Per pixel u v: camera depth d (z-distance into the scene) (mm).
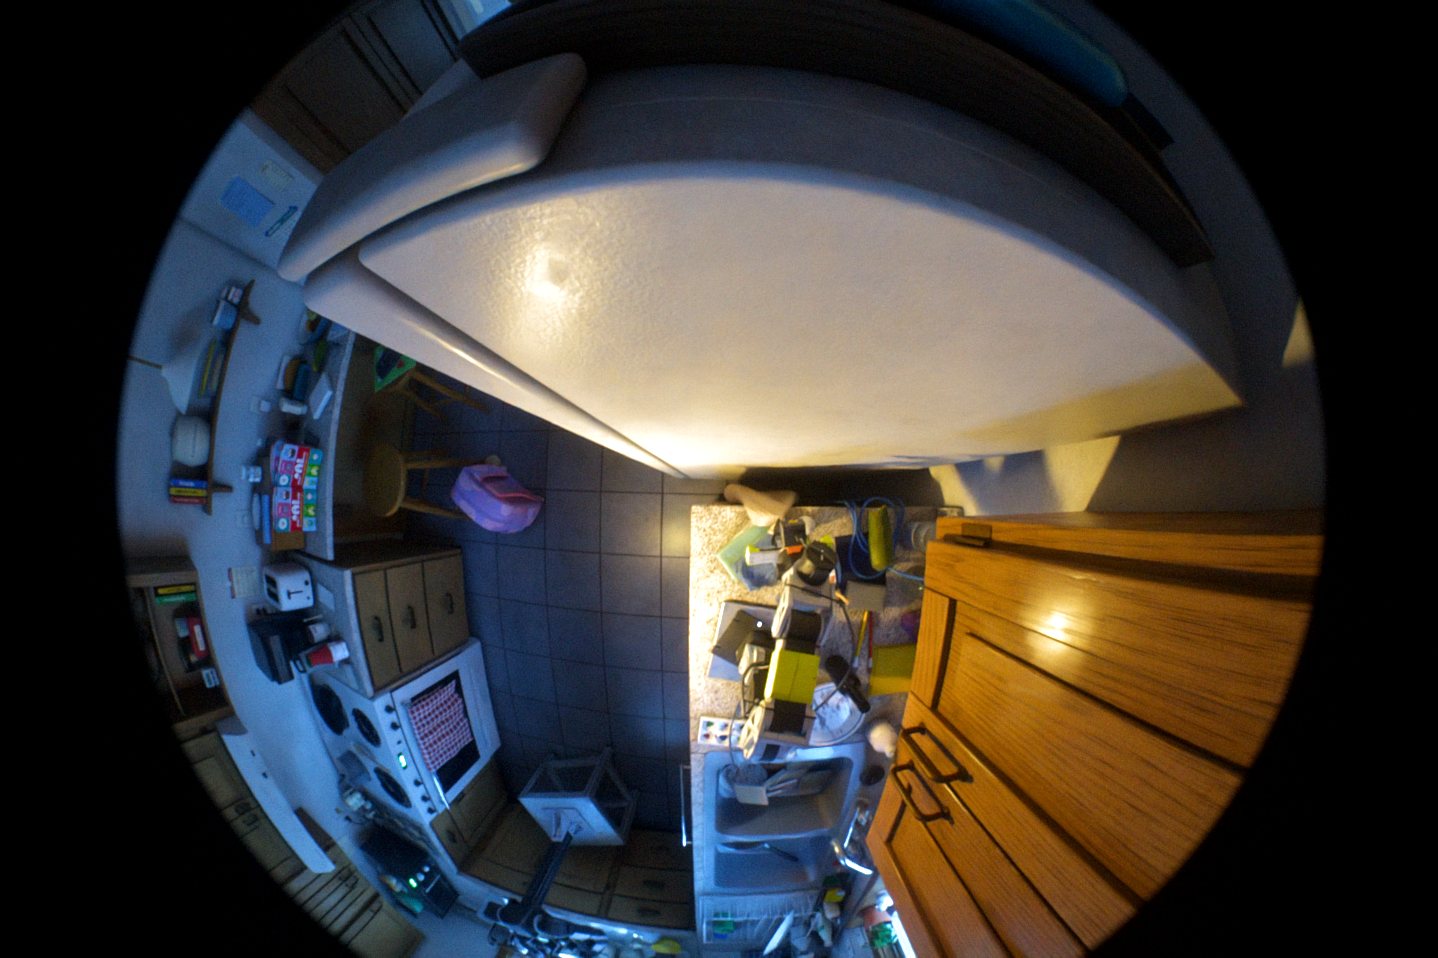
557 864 891
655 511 1759
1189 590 70
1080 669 145
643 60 69
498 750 1668
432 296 111
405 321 127
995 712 214
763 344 184
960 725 264
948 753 256
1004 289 102
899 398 267
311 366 881
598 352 195
